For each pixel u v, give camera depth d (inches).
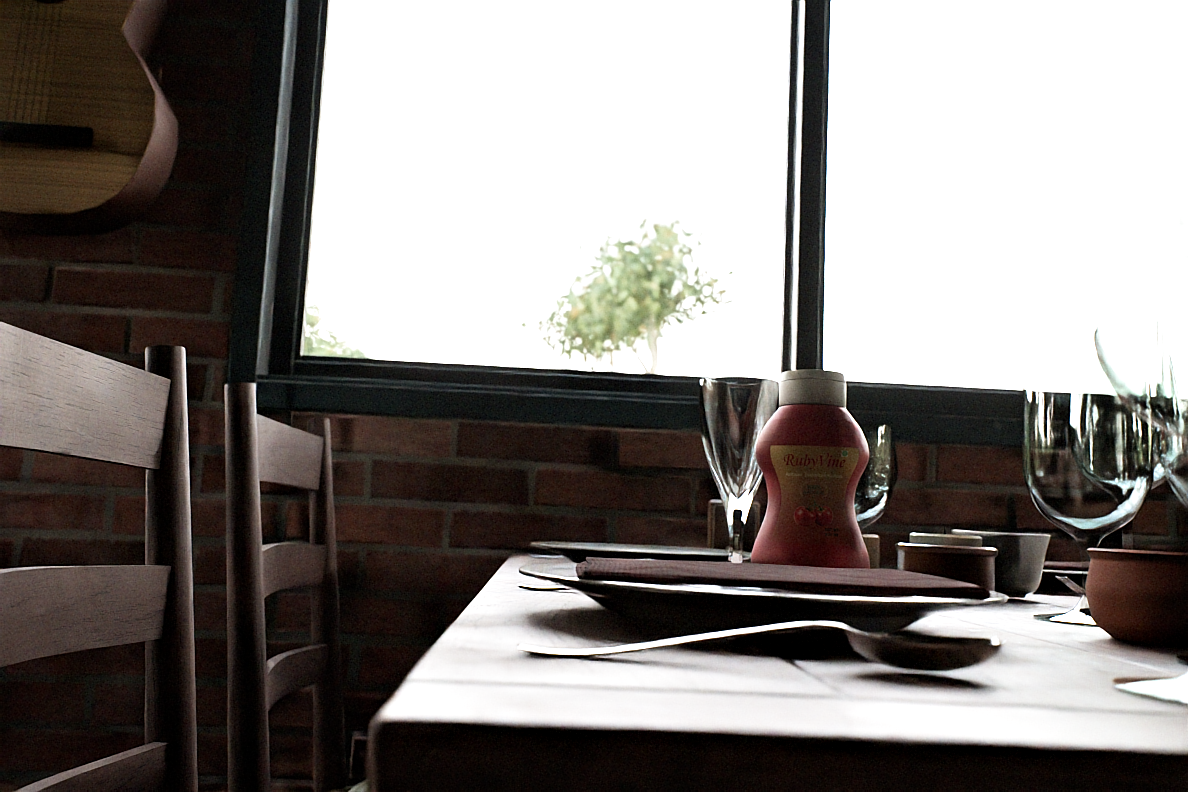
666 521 59.62
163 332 59.53
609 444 60.08
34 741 56.30
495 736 10.14
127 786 25.99
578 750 10.16
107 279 59.75
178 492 29.12
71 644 24.33
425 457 59.47
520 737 10.15
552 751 10.15
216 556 58.07
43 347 23.72
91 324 59.40
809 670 15.04
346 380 59.80
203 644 57.44
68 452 24.87
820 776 10.25
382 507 58.90
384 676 57.75
